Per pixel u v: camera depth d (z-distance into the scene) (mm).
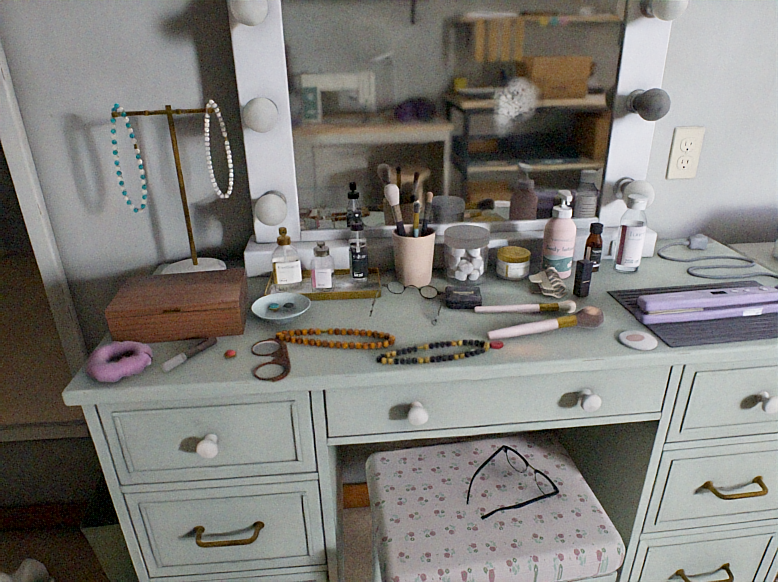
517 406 828
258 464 827
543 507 932
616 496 1027
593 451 1120
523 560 841
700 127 1158
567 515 915
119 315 823
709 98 1137
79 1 962
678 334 839
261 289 1028
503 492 965
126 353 795
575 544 861
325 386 764
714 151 1187
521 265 1028
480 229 1026
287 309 927
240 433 803
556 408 837
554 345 823
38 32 976
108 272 1179
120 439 785
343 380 762
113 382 753
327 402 794
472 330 870
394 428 824
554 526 895
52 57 995
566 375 812
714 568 1041
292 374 765
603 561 853
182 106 1053
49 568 1345
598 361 789
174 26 994
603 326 873
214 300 844
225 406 778
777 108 1159
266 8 864
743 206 1249
